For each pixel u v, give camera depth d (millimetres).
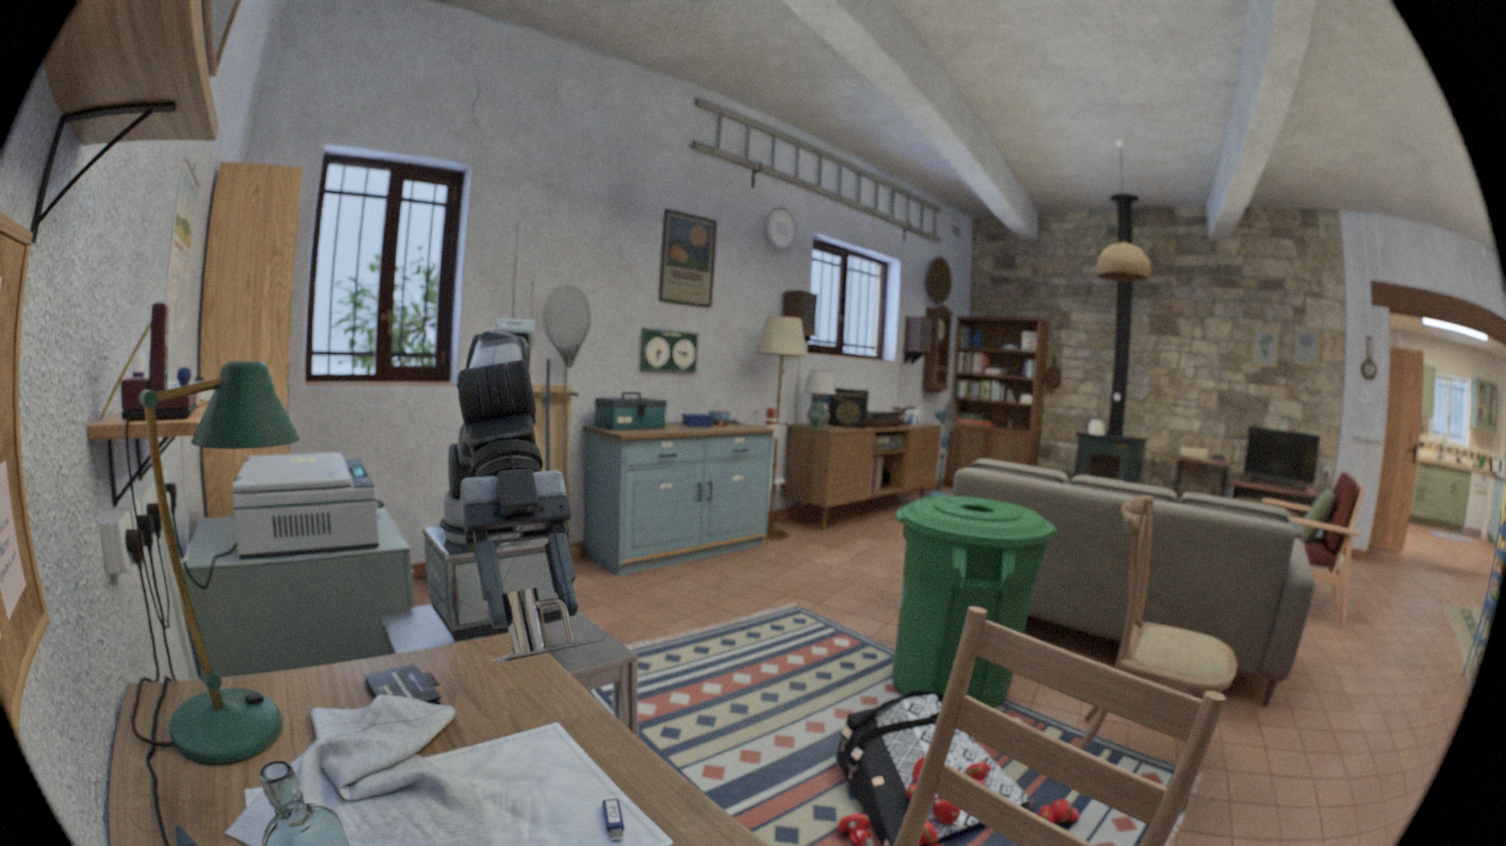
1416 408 3200
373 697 677
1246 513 1885
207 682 492
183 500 1178
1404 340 4553
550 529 521
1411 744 893
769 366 4461
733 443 3695
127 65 250
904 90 2865
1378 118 1732
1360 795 882
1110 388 5342
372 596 1318
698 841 510
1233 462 4403
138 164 611
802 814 1439
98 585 497
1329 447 3635
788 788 1555
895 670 2170
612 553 3281
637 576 3281
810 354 4774
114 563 554
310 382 2516
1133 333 5138
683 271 3820
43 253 305
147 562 779
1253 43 1726
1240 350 4307
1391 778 818
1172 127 3163
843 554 3898
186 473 1242
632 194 3498
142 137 404
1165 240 4791
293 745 533
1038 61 2821
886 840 1281
